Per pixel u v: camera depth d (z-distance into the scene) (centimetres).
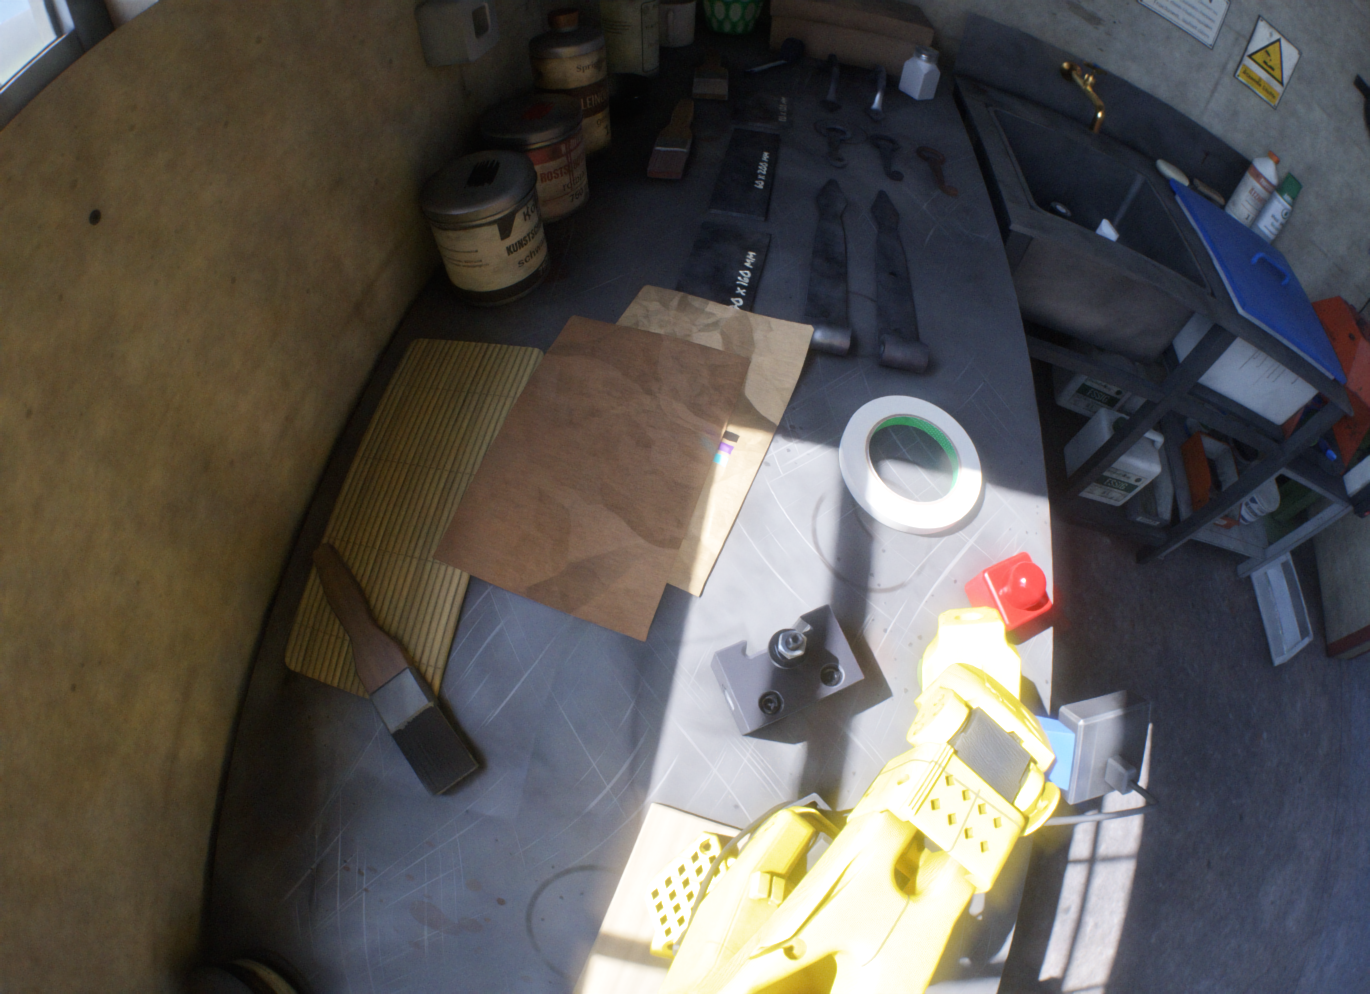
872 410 45.6
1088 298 75.5
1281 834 93.2
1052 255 71.3
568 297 52.2
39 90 11.8
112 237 18.1
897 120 70.3
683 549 41.8
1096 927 94.2
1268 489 114.4
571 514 42.7
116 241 18.6
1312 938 66.4
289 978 26.7
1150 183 77.0
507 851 33.1
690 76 74.1
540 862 32.9
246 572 37.2
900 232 57.6
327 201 36.3
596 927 31.1
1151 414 85.9
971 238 58.1
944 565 41.6
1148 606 131.0
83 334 18.3
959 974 28.5
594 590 40.5
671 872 30.4
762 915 17.7
